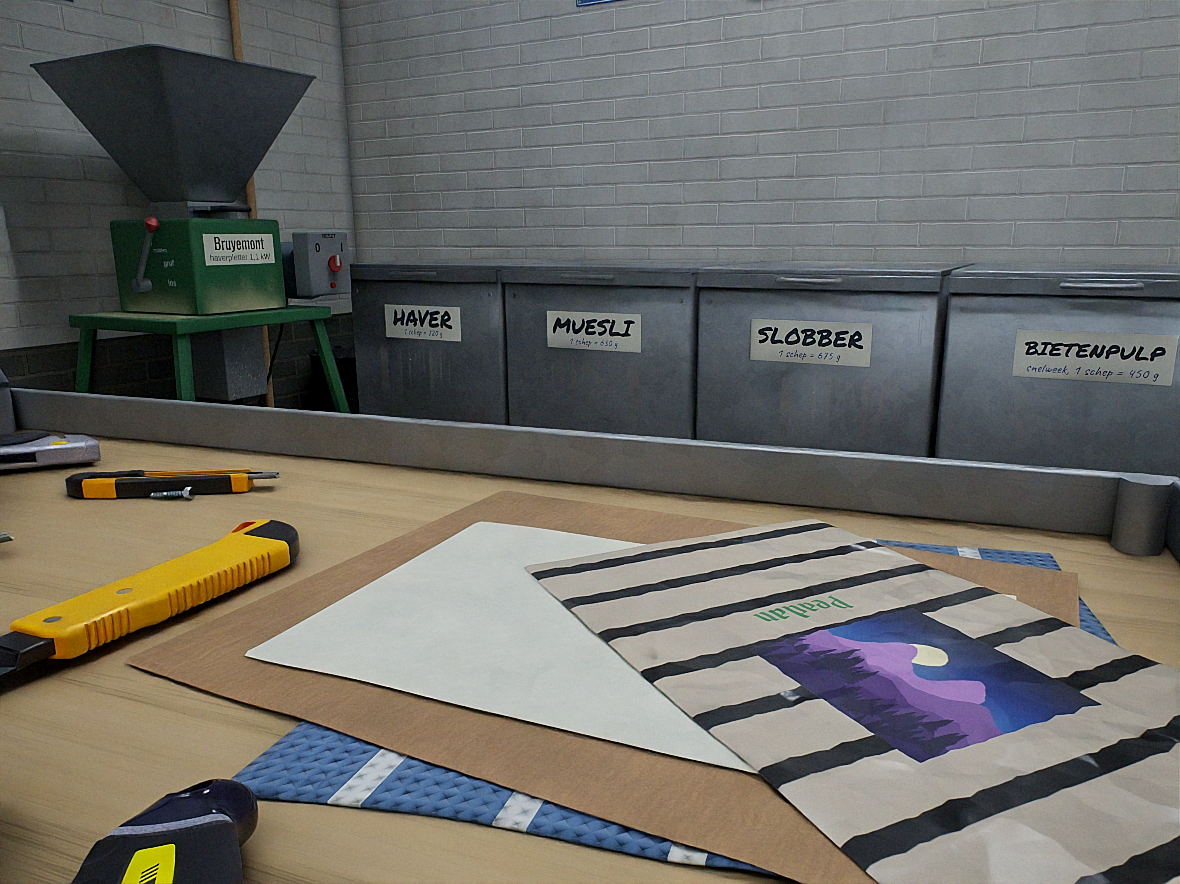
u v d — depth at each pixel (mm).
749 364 1962
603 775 268
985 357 1723
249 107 2050
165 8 2471
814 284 1803
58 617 349
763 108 2395
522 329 2236
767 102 2386
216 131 2015
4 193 2161
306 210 2989
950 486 506
